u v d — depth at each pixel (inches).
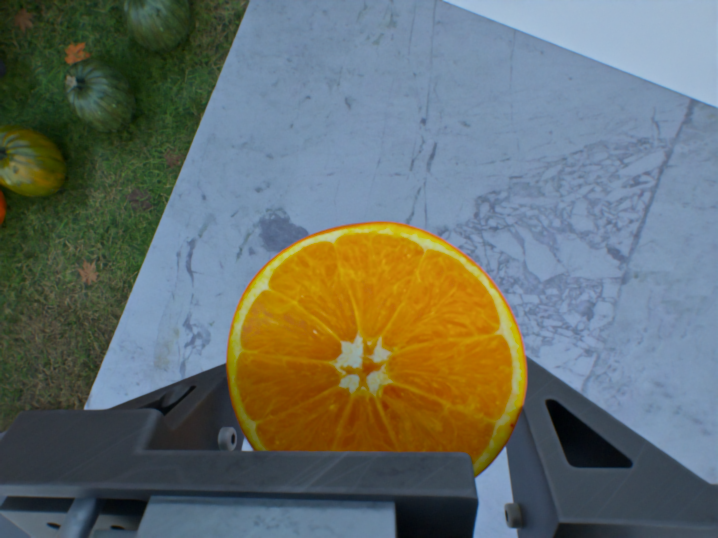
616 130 13.62
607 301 14.07
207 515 2.74
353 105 14.94
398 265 4.03
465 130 14.39
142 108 47.45
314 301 4.17
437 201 14.72
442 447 4.19
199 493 2.80
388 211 15.03
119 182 49.95
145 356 17.10
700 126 13.22
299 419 4.37
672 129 13.36
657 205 13.60
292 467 2.78
